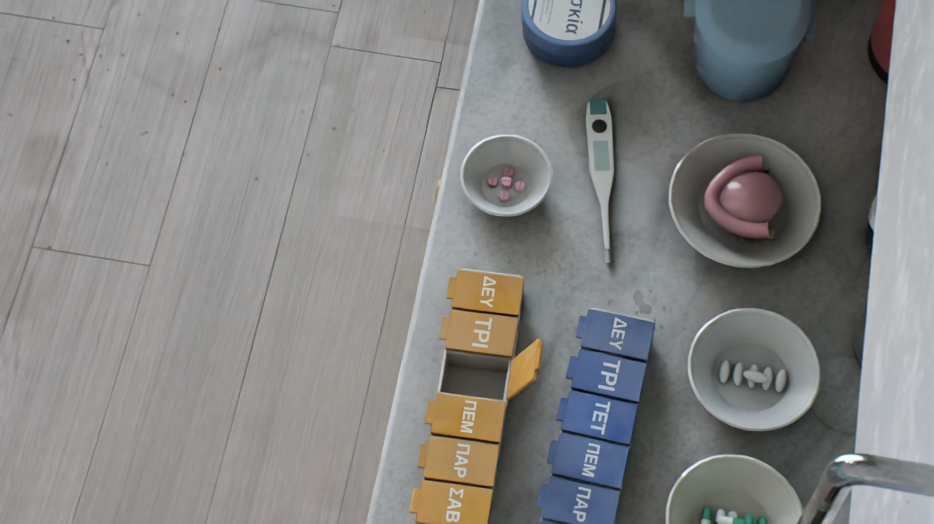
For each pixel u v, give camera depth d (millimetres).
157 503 1983
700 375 1118
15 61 2250
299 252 2124
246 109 2216
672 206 1166
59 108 2218
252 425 2023
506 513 1092
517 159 1197
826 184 1195
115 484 1994
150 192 2163
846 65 1237
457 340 1115
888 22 1182
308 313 2087
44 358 2064
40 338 2076
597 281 1163
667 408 1122
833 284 1161
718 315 1130
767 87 1208
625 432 1086
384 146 2189
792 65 1238
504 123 1219
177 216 2148
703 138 1212
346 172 2173
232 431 2020
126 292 2102
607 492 1069
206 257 2122
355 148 2188
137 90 2230
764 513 1086
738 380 1121
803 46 1245
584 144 1211
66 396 2042
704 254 1150
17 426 2027
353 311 2087
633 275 1165
